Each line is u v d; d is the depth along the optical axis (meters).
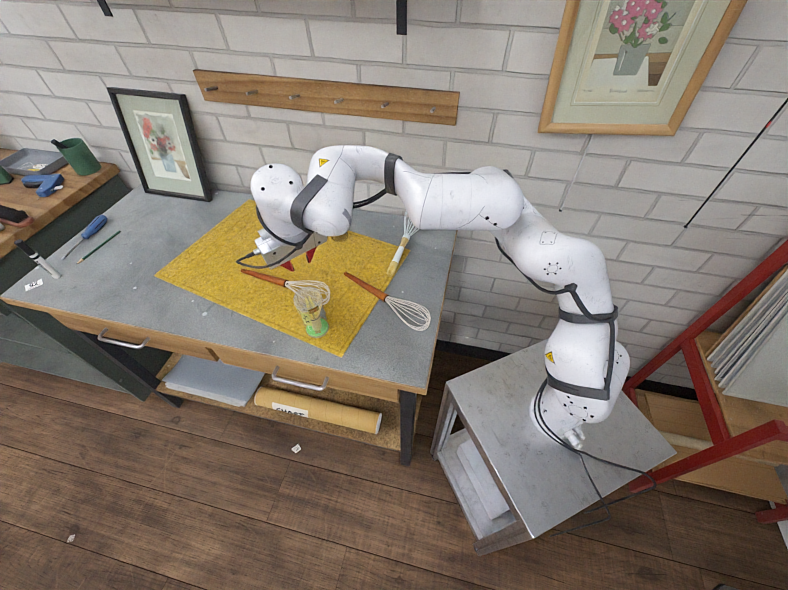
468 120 0.915
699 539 1.290
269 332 0.873
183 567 1.243
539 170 0.972
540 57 0.778
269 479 1.424
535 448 0.844
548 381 0.638
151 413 1.602
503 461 0.826
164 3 0.870
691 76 0.715
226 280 0.981
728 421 1.014
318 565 1.245
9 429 1.558
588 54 0.726
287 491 1.396
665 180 0.915
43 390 1.676
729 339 1.075
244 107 1.033
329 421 1.326
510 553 1.265
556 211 1.056
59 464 1.464
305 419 1.375
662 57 0.703
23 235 1.067
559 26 0.730
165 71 1.005
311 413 1.328
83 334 1.132
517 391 0.938
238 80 0.961
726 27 0.639
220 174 1.251
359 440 1.328
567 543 1.283
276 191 0.495
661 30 0.671
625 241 1.079
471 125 0.923
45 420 1.583
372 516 1.340
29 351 1.700
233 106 1.039
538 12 0.721
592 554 1.262
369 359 0.823
